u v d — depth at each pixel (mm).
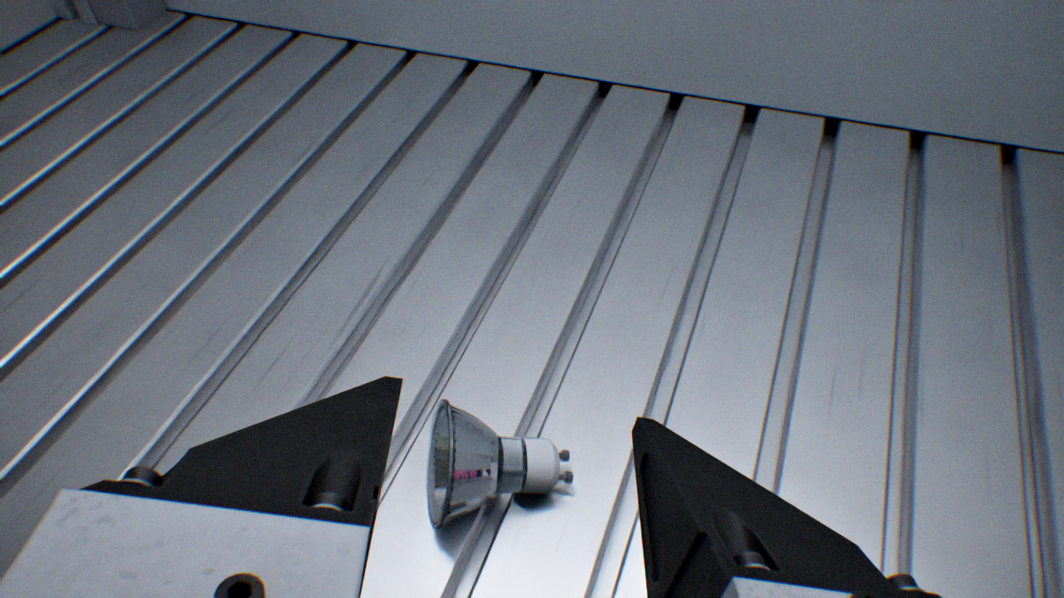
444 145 492
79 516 103
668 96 523
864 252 409
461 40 557
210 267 428
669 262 410
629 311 386
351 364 369
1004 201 436
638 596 287
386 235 434
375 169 477
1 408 359
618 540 315
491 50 554
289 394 358
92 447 342
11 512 321
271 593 100
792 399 346
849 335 370
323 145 504
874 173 456
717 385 352
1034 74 437
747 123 517
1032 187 441
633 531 305
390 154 489
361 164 482
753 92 504
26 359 380
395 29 571
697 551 136
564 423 341
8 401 362
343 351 382
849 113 491
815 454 326
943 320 375
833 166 462
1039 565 302
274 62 574
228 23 620
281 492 118
